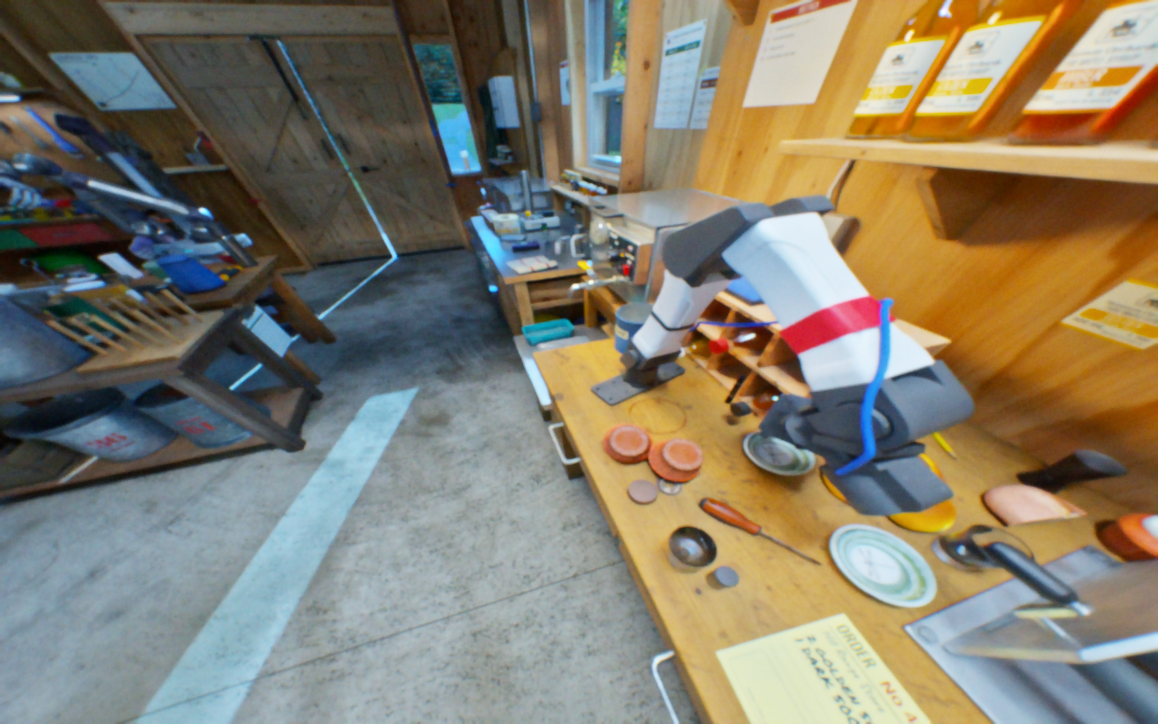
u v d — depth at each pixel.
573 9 1.372
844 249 0.663
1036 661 0.317
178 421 1.298
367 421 1.711
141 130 2.547
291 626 1.016
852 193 0.619
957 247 0.511
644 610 1.015
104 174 2.612
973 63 0.349
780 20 0.637
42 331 1.030
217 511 1.336
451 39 2.574
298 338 2.420
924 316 0.577
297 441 1.551
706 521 0.444
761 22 0.671
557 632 0.980
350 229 3.471
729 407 0.563
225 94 2.531
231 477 1.465
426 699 0.876
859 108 0.470
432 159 3.200
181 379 1.118
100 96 2.371
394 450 1.552
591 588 1.067
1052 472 0.442
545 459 1.478
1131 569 0.344
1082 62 0.297
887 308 0.244
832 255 0.268
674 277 0.392
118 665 0.957
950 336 0.553
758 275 0.294
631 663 0.918
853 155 0.438
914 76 0.415
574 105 1.621
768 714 0.299
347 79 2.633
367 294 3.007
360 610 1.043
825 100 0.611
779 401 0.418
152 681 0.926
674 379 0.682
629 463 0.522
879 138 0.495
